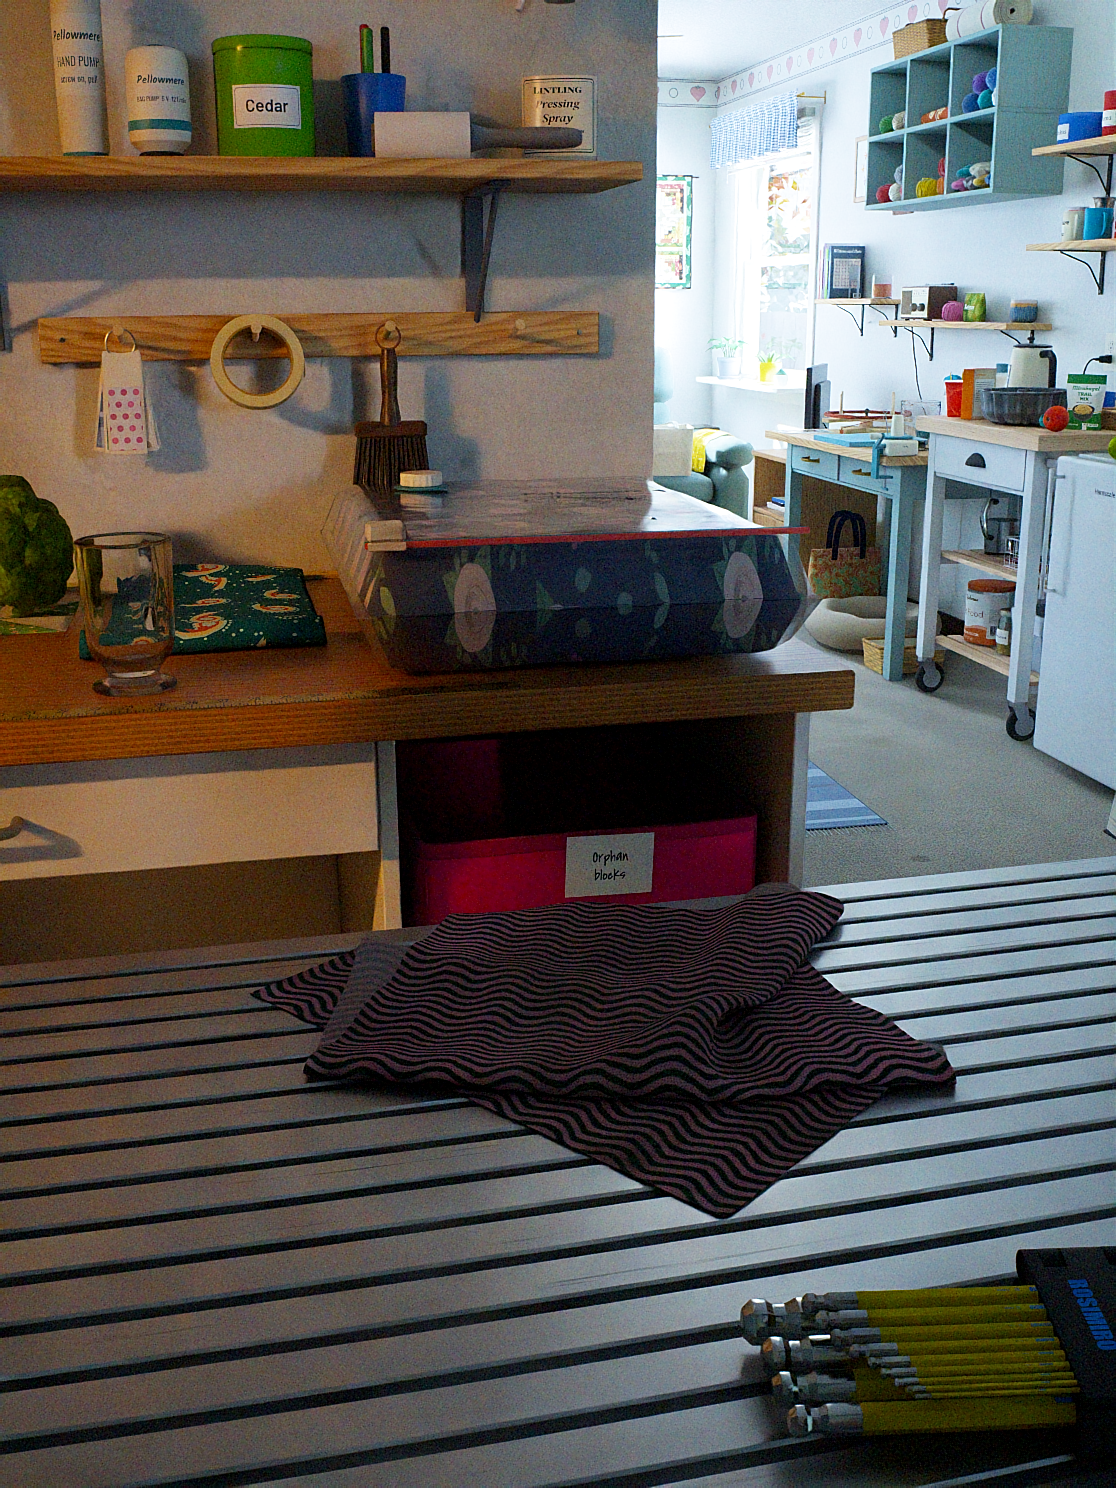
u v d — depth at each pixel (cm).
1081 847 341.9
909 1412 54.9
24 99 158.4
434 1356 61.1
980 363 522.3
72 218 162.9
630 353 181.2
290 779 124.8
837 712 456.6
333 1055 83.5
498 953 98.9
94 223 163.6
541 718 124.9
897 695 476.1
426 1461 55.4
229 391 165.6
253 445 174.3
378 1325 63.1
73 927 182.1
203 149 164.0
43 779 120.1
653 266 178.9
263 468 175.3
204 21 160.3
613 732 170.6
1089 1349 56.2
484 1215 71.1
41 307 164.8
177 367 169.9
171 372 169.9
